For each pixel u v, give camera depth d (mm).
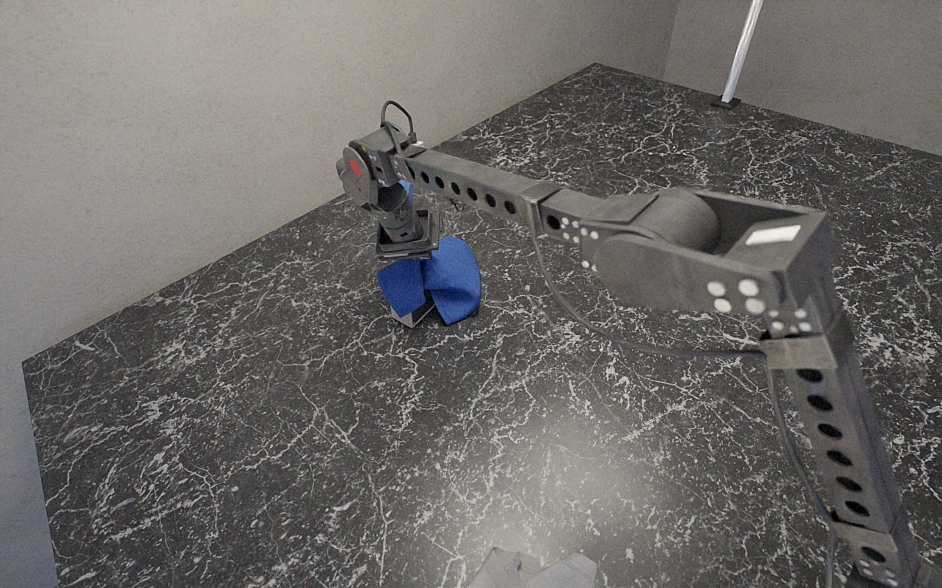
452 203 1134
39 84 773
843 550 558
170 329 934
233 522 656
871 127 1657
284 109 1062
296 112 1084
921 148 1585
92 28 782
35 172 826
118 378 860
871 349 741
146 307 987
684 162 1152
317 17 1010
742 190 1052
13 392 982
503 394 753
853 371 310
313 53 1043
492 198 492
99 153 874
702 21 1883
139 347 909
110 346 919
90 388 851
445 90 1341
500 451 688
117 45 814
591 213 371
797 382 322
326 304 938
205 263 1121
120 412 807
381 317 898
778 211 312
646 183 1108
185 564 624
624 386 741
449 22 1237
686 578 555
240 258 1070
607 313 847
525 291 906
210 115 967
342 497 665
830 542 373
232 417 776
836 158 1099
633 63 1917
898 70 1520
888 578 368
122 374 866
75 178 869
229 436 752
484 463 678
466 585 574
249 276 1023
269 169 1110
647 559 573
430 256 748
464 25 1273
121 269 1002
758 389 713
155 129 915
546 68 1580
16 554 1174
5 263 863
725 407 699
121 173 914
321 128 1146
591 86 1501
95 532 667
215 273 1042
